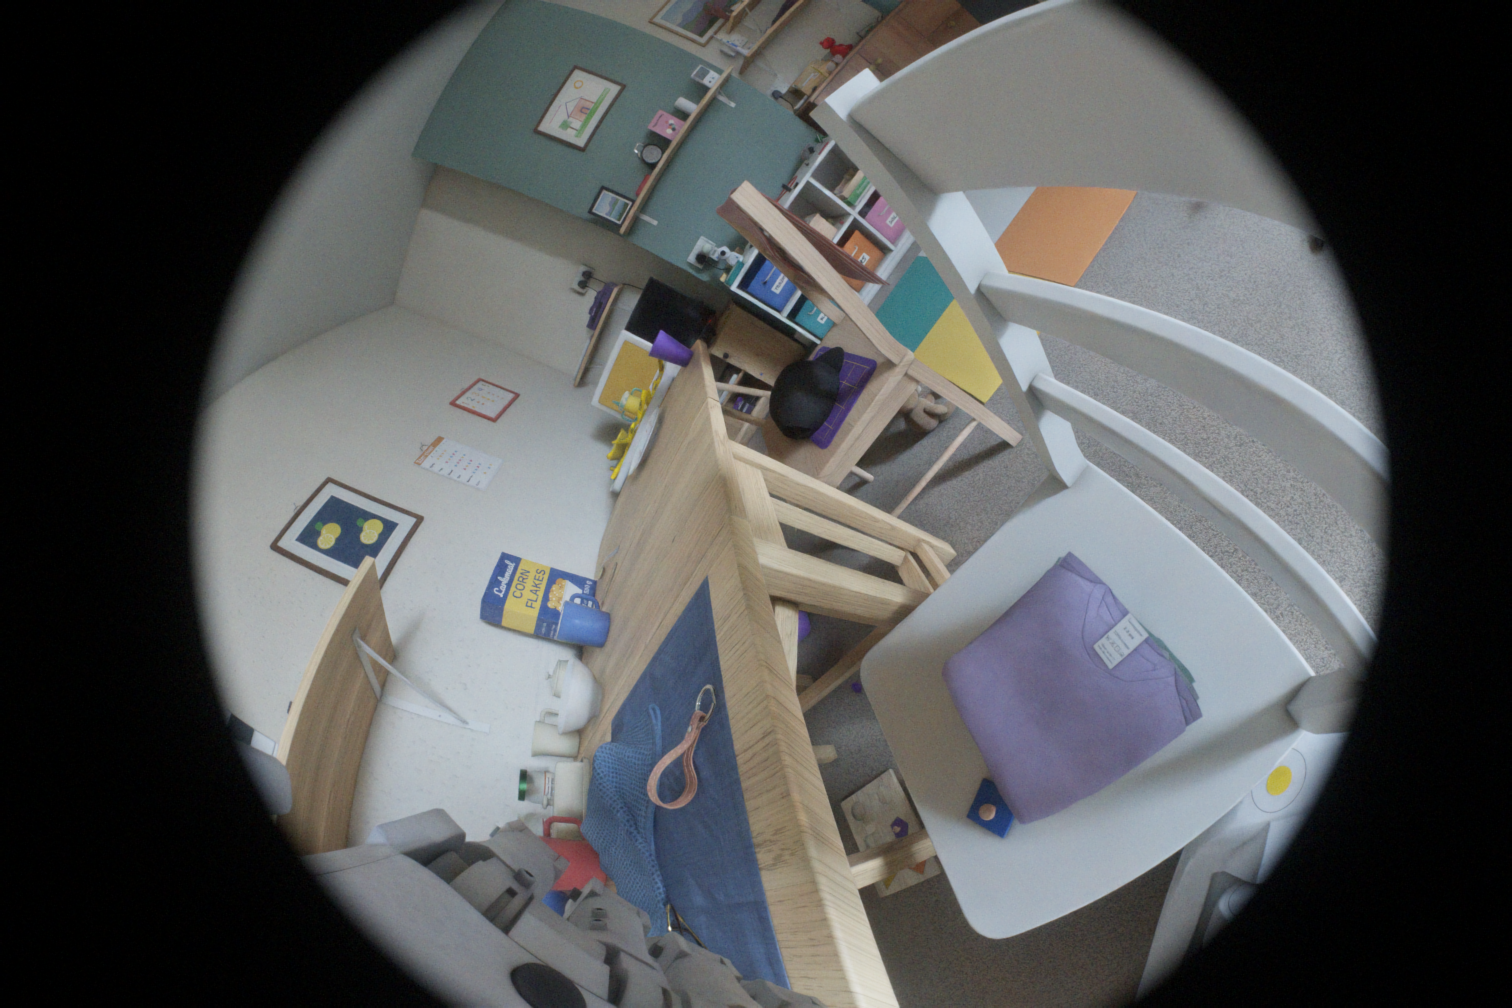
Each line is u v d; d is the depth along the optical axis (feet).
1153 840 0.549
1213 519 0.492
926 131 0.387
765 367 6.901
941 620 1.481
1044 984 0.992
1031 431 1.057
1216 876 0.436
